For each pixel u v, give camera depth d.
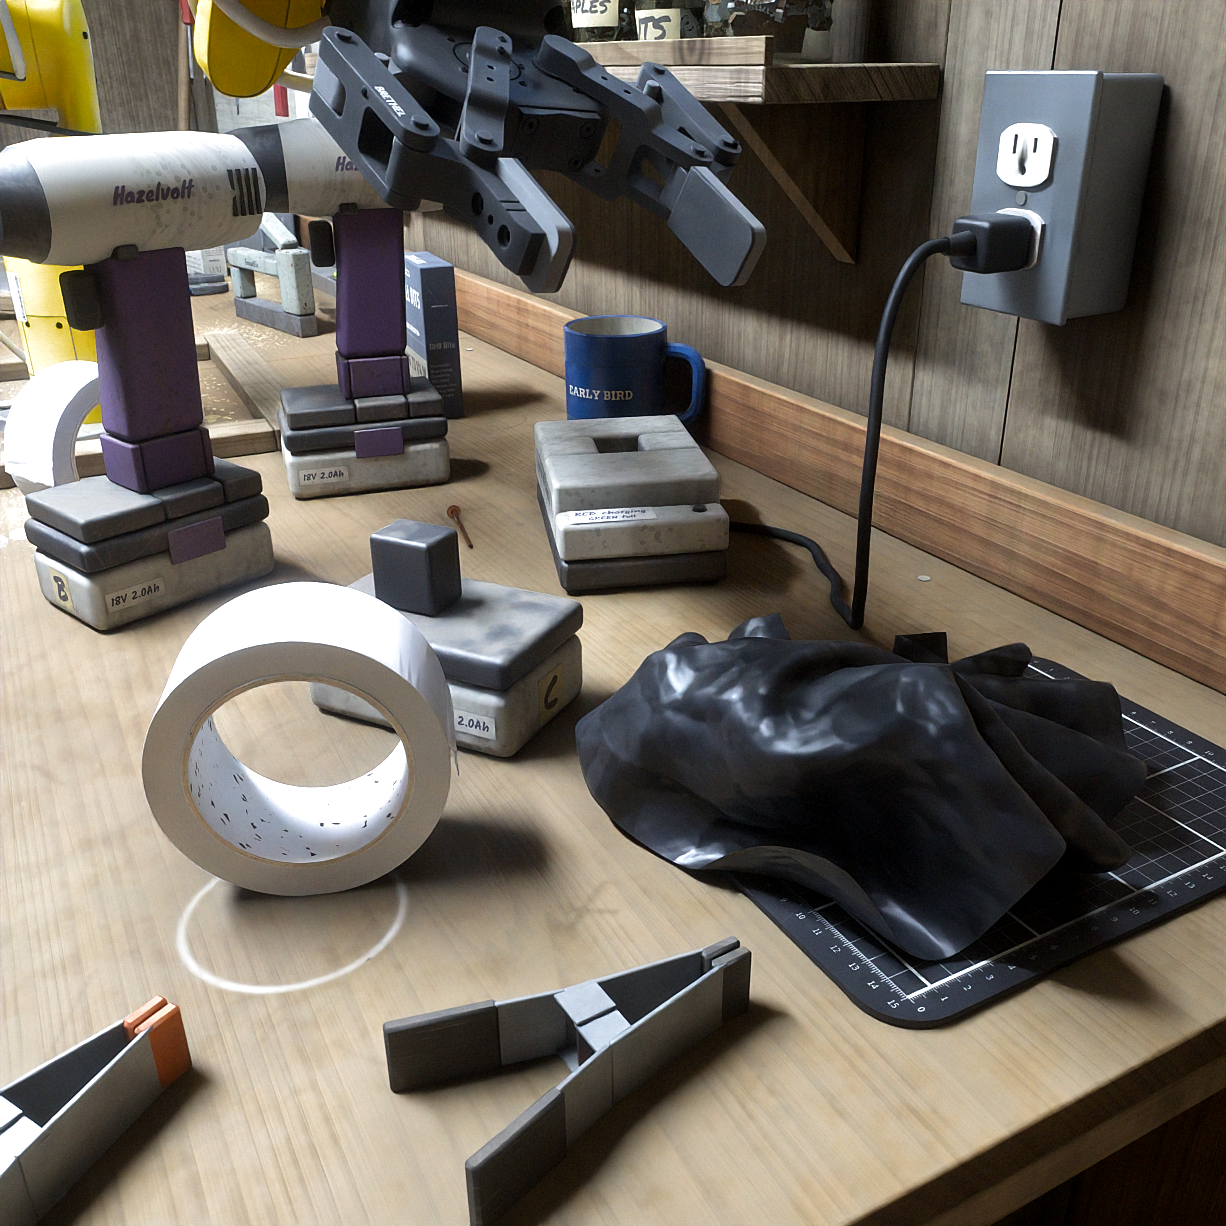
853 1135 0.340
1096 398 0.626
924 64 0.663
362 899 0.438
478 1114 0.348
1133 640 0.611
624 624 0.650
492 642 0.515
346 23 0.395
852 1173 0.328
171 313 0.640
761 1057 0.367
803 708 0.404
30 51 0.860
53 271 0.921
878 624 0.647
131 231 0.602
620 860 0.458
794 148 0.712
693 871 0.452
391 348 0.832
